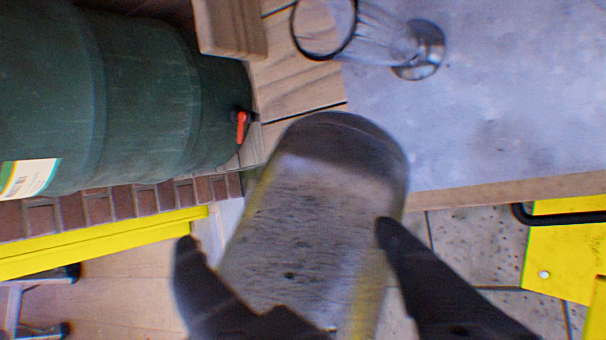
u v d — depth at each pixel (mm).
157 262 2036
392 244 149
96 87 785
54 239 1327
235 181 1664
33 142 729
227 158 1174
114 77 822
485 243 1187
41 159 756
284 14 421
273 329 97
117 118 833
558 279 1080
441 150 344
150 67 890
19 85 692
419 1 344
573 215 363
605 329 260
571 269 1062
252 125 1149
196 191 1513
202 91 985
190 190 1492
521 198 315
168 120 927
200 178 1534
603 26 278
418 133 354
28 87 703
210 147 1067
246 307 119
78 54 775
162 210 1396
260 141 1138
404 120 360
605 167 284
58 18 786
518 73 308
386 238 157
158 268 2035
